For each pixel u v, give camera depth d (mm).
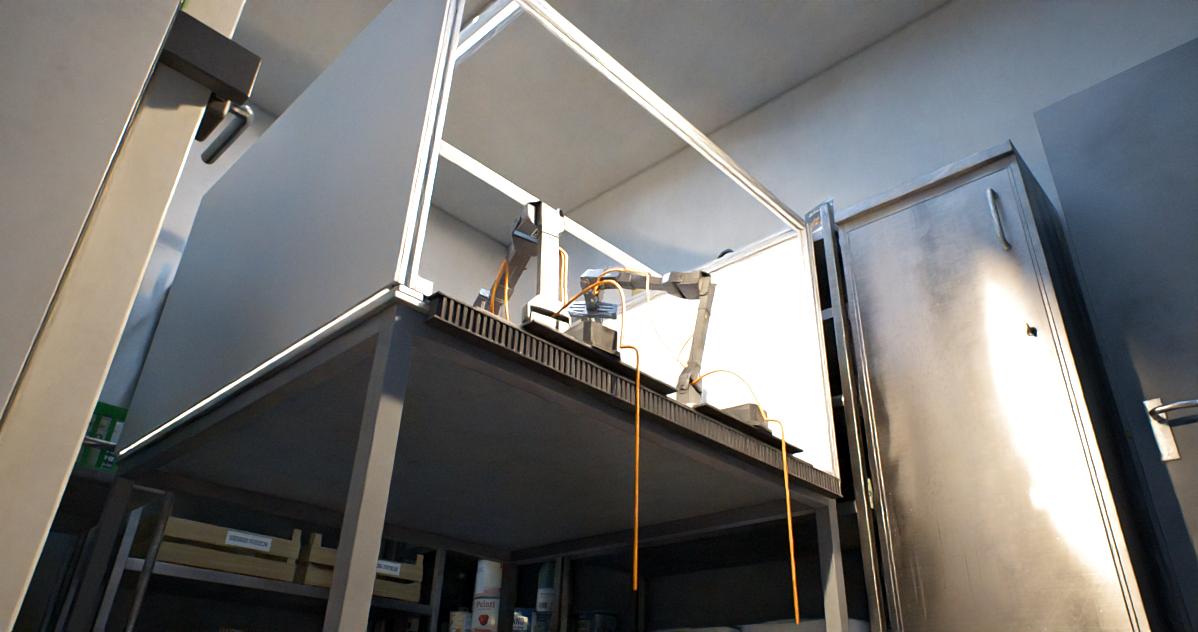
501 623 2530
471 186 4192
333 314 1219
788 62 3351
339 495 2065
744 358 2282
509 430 1575
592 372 1317
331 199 1430
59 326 818
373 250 1200
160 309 3074
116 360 2899
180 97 999
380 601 2910
